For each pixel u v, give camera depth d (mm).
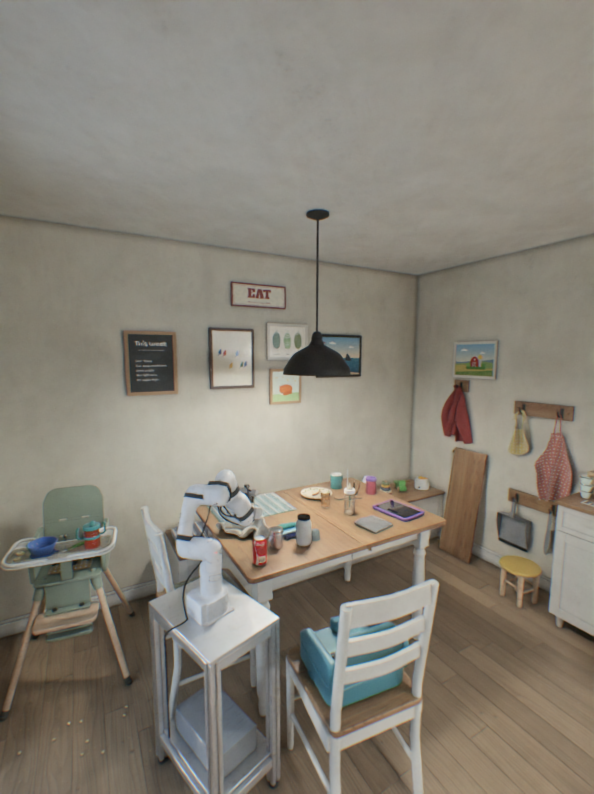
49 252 2243
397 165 1553
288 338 3050
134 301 2492
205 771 1436
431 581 1309
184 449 2755
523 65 1018
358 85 1094
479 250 2801
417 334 3721
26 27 903
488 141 1379
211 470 2871
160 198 1884
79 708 1857
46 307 2264
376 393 3581
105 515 2544
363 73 1048
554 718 1810
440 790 1510
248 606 1510
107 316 2425
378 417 3625
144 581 2716
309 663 1488
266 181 1698
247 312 2877
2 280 2151
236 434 2939
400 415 3761
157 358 2582
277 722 1490
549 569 2775
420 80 1074
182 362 2683
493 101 1162
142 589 2702
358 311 3379
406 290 3627
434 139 1366
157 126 1292
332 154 1469
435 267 3341
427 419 3676
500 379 3013
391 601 1221
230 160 1516
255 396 2982
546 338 2699
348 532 2036
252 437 3007
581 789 1514
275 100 1159
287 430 3155
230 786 1387
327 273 3182
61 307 2301
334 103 1173
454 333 3355
